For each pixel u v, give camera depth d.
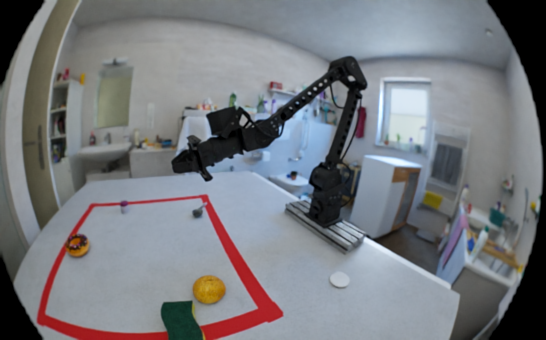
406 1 0.618
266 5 1.322
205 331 0.212
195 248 0.449
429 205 1.569
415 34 1.021
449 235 1.117
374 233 1.512
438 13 0.471
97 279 0.219
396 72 1.865
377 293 0.296
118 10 0.800
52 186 0.379
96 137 1.303
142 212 0.576
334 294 0.317
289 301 0.306
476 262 0.306
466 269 0.343
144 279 0.290
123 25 1.041
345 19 1.335
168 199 0.728
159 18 1.264
